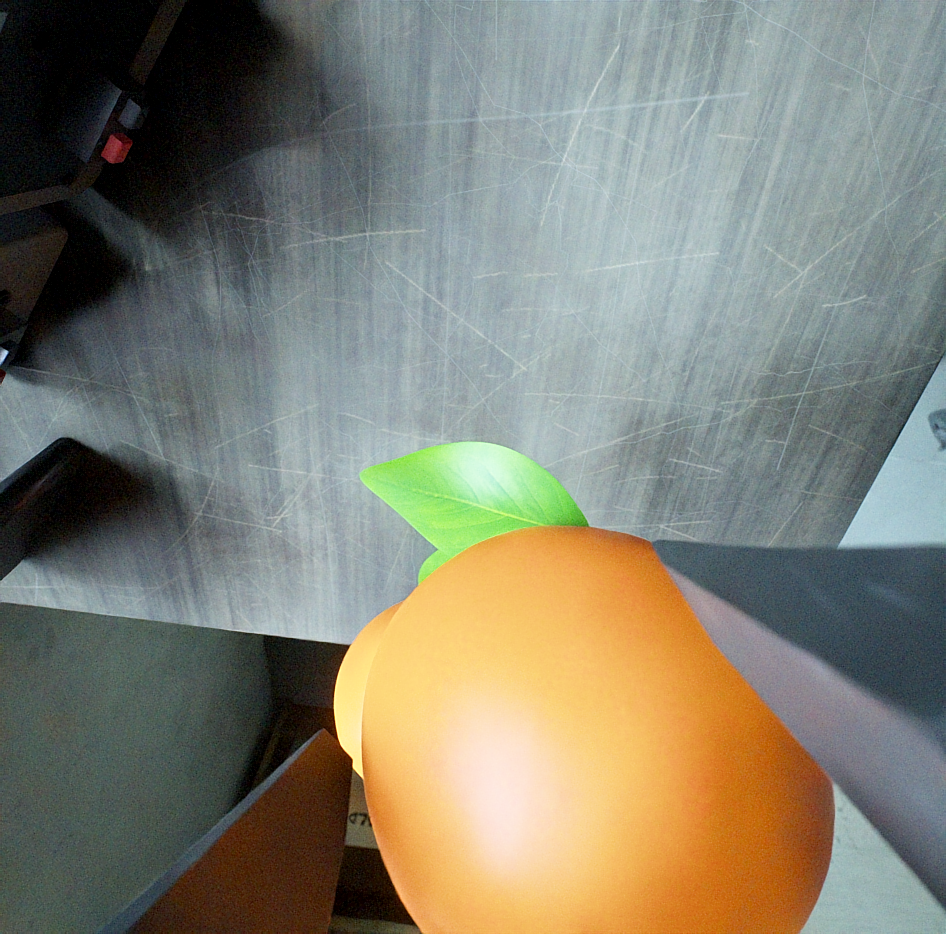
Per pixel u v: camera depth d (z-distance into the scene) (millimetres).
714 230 222
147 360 269
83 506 318
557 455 280
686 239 225
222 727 1309
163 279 248
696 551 86
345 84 206
